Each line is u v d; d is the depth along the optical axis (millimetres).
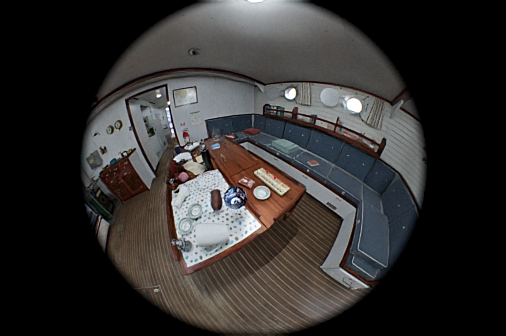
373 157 692
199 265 195
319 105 1182
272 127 2144
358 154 893
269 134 2285
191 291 264
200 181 609
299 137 1687
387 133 428
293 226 972
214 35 294
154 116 1939
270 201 501
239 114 2315
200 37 271
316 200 1260
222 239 277
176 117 1404
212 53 590
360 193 749
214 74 1292
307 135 1543
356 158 931
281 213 409
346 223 713
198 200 481
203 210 433
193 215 390
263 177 628
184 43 272
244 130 2361
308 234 855
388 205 355
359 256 220
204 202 475
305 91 1154
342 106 881
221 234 283
